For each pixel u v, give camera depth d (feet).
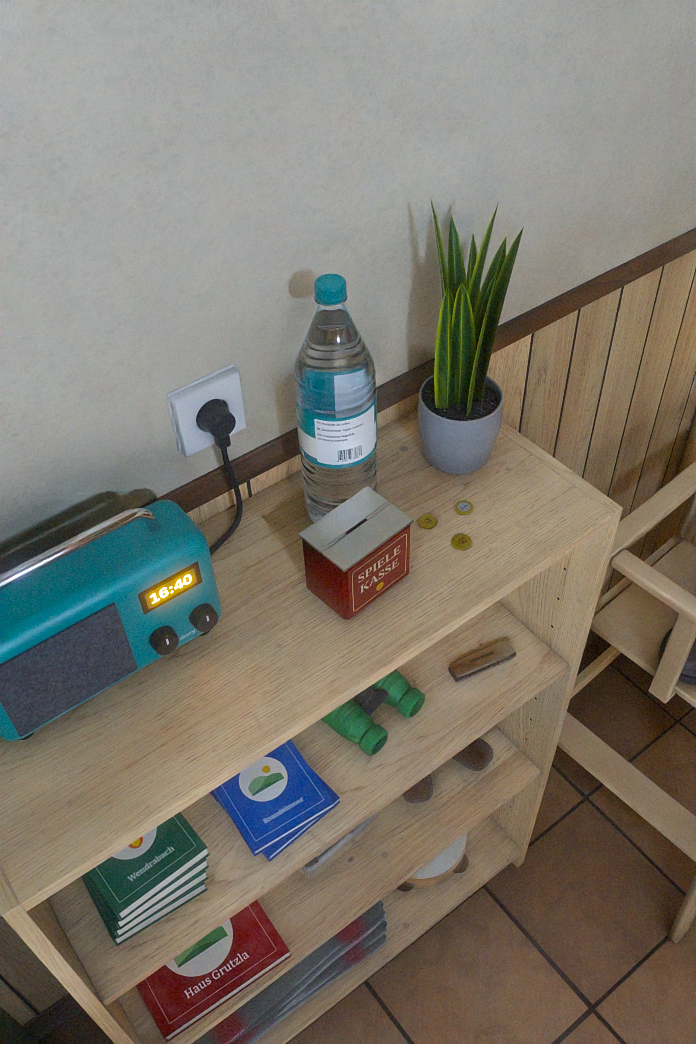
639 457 5.822
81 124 2.393
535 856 6.094
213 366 3.179
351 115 2.912
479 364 3.525
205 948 4.402
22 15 2.142
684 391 5.673
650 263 4.512
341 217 3.139
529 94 3.342
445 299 3.214
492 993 5.501
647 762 6.537
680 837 5.133
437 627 3.206
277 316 3.226
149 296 2.847
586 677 6.454
